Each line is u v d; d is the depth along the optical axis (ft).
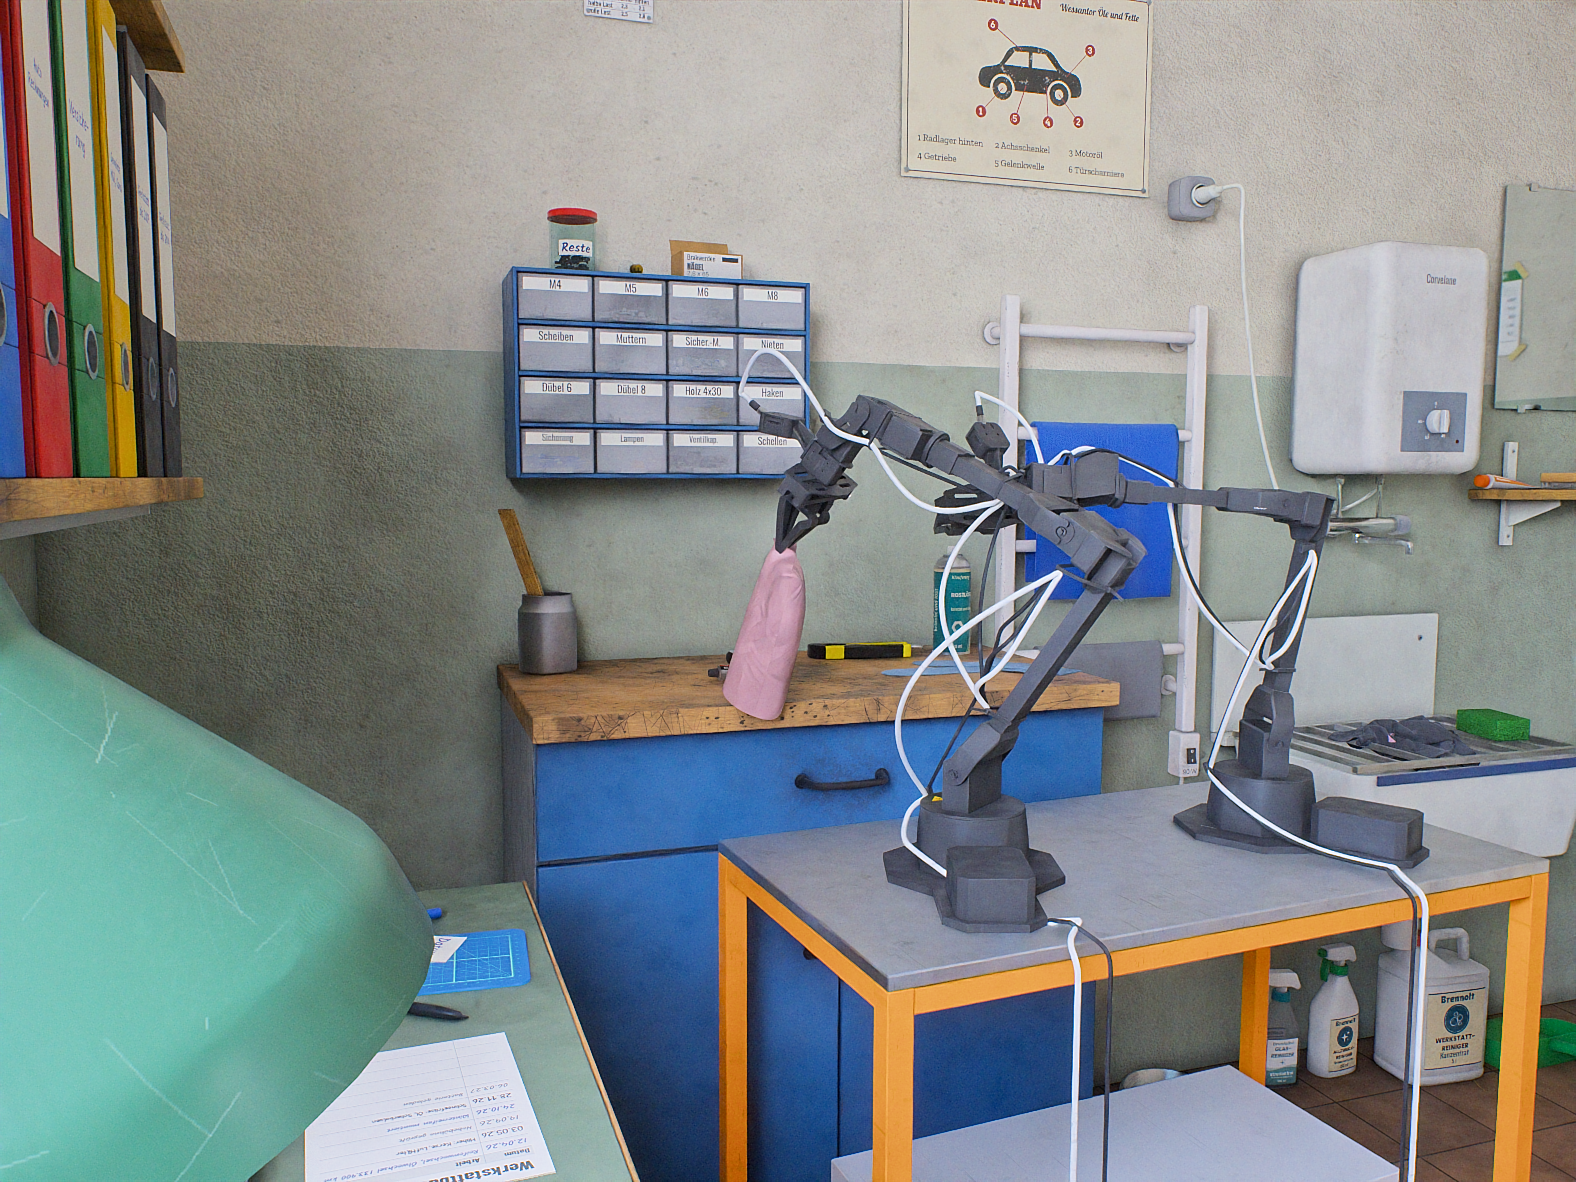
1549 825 7.292
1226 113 7.600
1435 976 7.885
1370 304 7.205
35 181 2.021
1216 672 7.890
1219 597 7.915
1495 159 8.313
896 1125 3.807
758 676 5.156
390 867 0.754
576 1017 3.283
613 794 5.278
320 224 5.999
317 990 0.632
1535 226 8.437
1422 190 8.136
